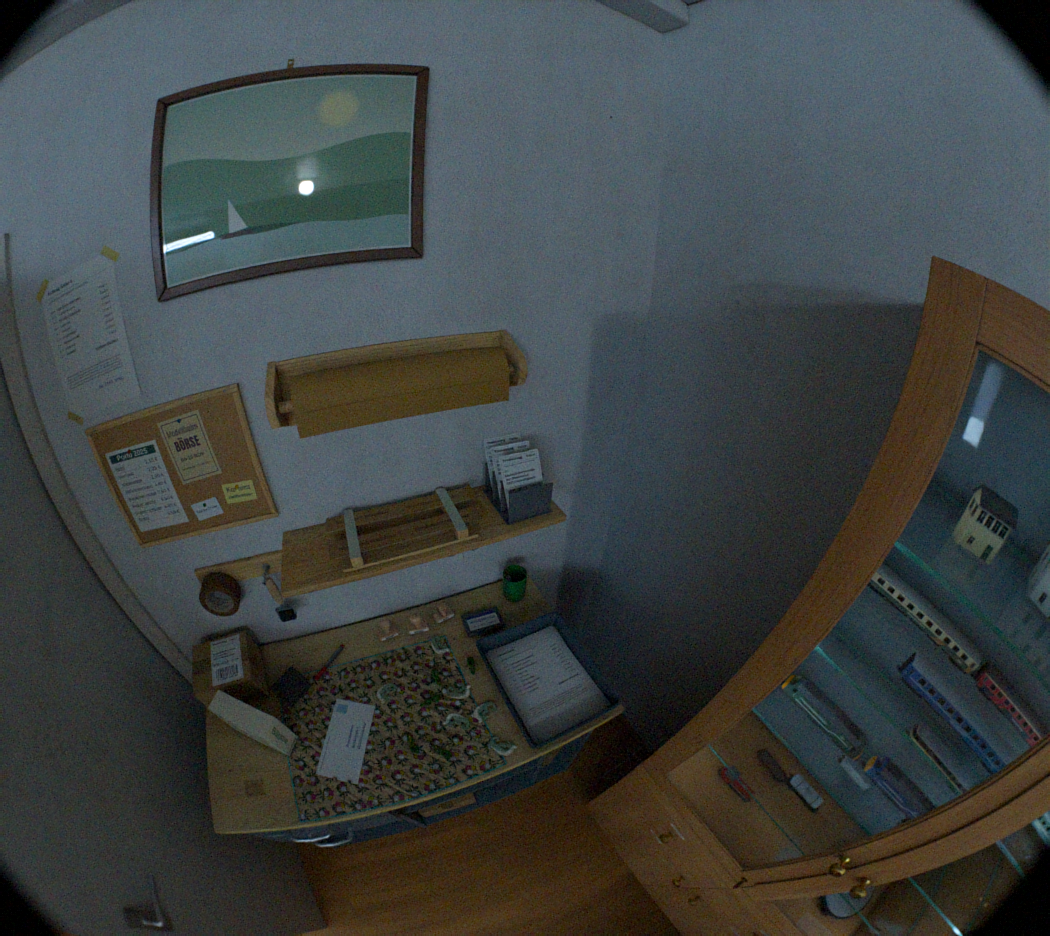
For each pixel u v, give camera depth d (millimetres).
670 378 940
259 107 338
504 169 606
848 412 521
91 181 224
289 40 277
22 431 310
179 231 389
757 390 708
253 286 520
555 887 820
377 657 919
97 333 376
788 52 285
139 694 532
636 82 567
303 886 643
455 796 875
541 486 840
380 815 647
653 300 918
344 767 634
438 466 897
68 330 330
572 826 1060
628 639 1356
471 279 707
